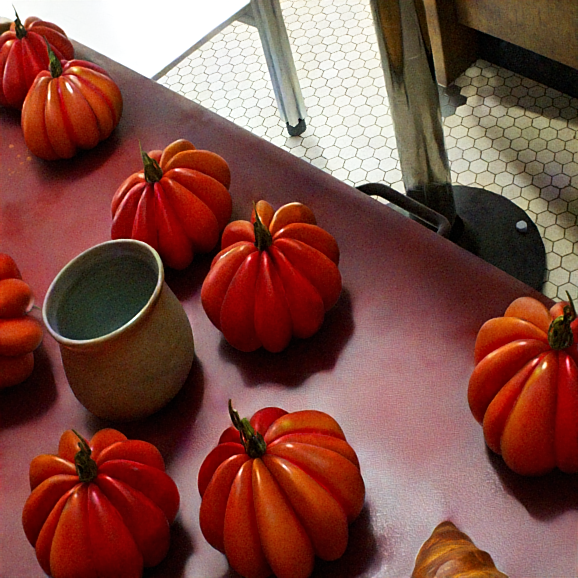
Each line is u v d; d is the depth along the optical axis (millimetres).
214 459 525
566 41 1393
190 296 708
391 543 531
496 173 1439
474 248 1291
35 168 878
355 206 727
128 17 1566
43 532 532
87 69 850
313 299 613
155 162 701
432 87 1141
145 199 690
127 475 533
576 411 492
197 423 626
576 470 507
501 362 516
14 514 612
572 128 1464
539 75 1548
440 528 509
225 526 505
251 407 624
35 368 699
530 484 532
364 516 548
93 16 1606
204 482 535
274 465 502
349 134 1592
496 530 519
